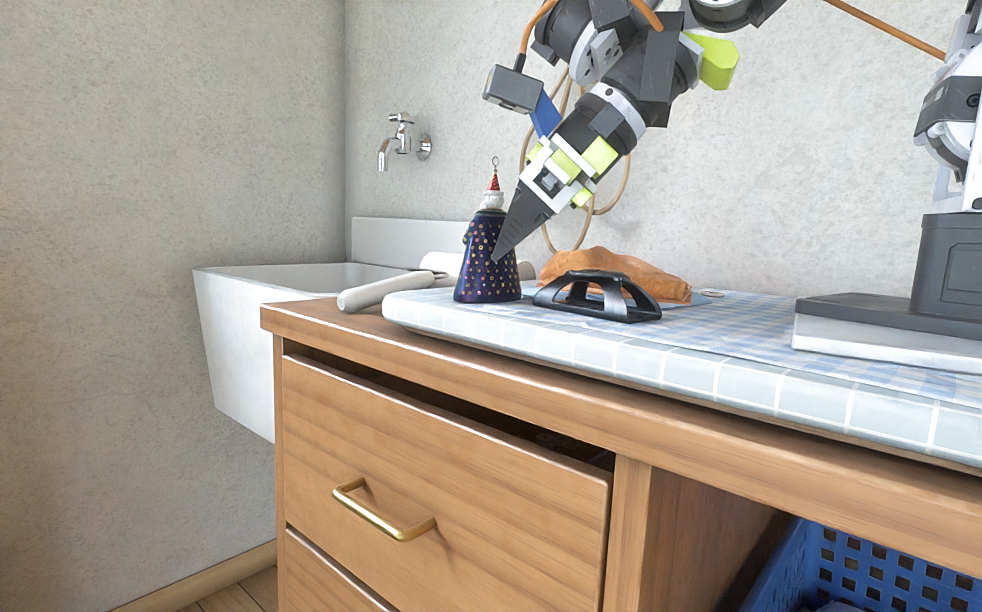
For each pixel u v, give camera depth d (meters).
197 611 1.146
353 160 1.292
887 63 0.607
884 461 0.246
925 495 0.218
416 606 0.472
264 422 0.888
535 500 0.370
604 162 0.386
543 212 0.400
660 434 0.291
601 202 0.862
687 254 0.778
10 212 0.863
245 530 1.249
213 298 0.942
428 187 1.126
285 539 0.630
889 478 0.228
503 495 0.390
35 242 0.892
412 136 1.145
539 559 0.373
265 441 1.256
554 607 0.368
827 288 0.666
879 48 0.610
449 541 0.434
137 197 0.994
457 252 1.055
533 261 0.963
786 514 0.696
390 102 1.182
